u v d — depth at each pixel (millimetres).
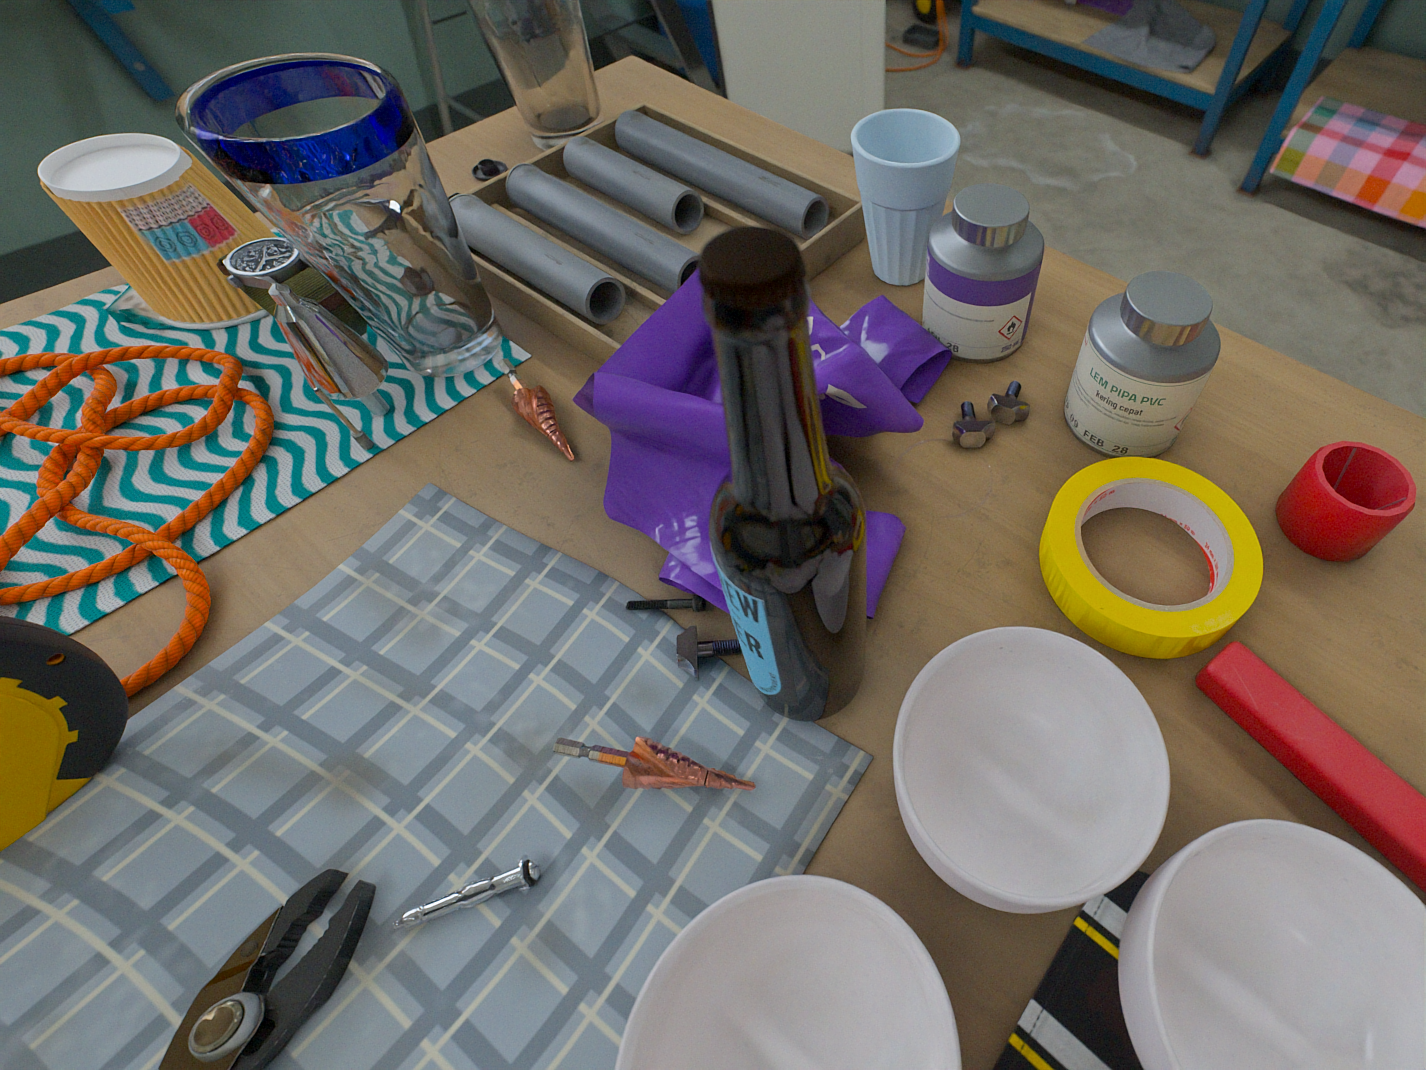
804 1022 265
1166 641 340
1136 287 375
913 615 367
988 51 2558
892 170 431
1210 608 346
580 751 308
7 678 274
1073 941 283
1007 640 299
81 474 394
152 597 366
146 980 276
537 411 420
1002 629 294
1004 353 469
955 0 2797
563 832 305
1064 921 290
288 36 1744
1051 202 2032
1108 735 308
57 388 431
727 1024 262
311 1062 262
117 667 345
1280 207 2038
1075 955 280
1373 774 304
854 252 537
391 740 325
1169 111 2338
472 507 400
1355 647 362
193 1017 259
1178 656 356
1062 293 515
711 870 297
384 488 406
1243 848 271
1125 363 374
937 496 410
